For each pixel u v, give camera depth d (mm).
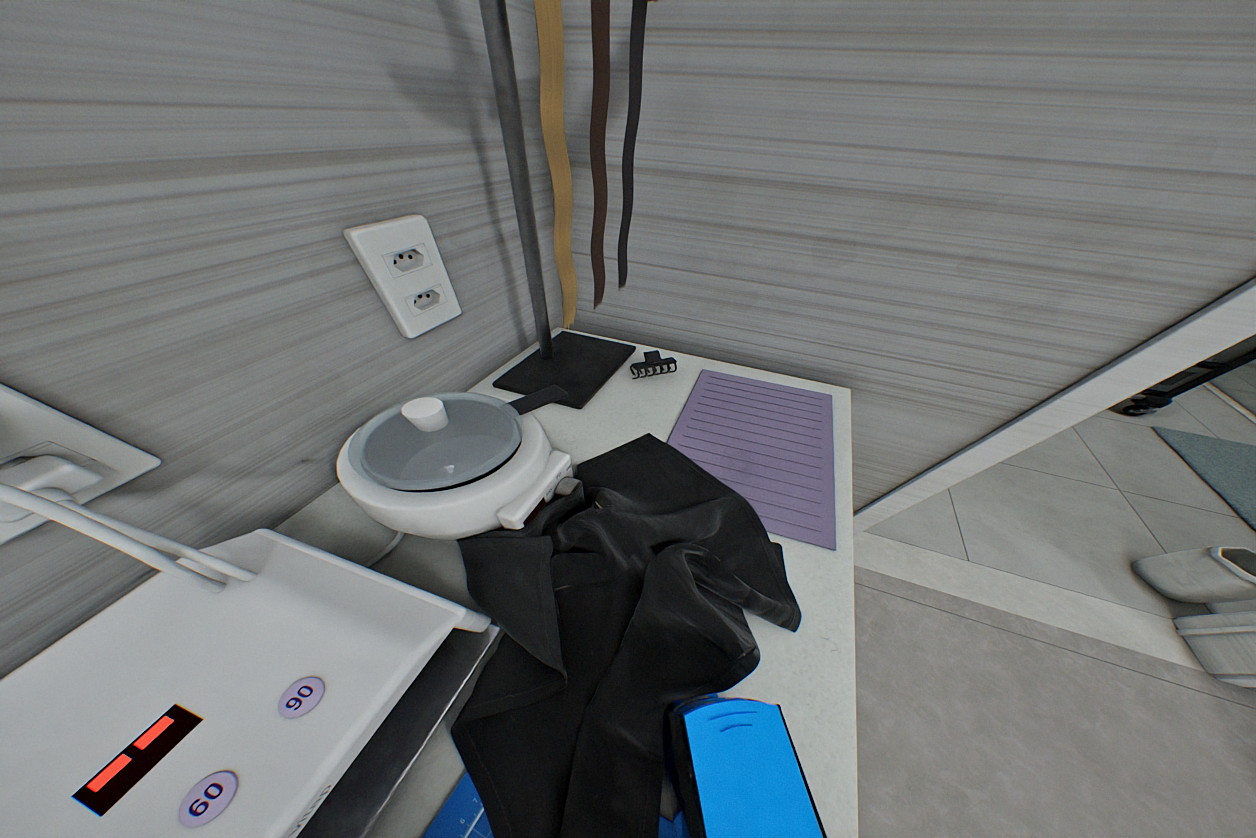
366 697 169
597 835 194
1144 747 768
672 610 245
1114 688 848
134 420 219
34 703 162
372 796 199
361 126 260
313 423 319
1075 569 1076
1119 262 352
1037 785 715
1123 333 396
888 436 623
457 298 409
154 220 194
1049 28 264
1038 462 1418
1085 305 387
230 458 273
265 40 203
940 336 462
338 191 264
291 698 166
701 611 237
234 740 156
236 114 205
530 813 198
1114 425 1627
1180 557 999
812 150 361
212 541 285
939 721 784
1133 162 300
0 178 153
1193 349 378
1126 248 342
